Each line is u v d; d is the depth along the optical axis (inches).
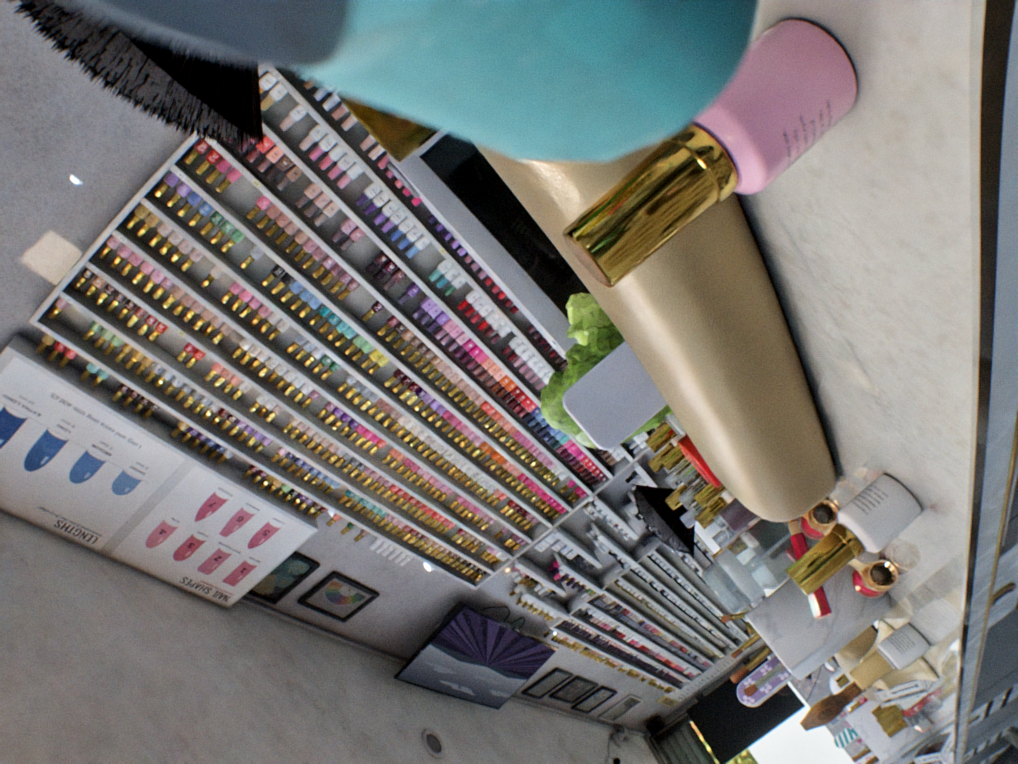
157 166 53.61
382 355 72.64
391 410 76.97
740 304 9.52
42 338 55.99
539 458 91.51
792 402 11.65
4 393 56.13
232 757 65.53
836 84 4.70
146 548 73.52
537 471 96.32
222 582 81.47
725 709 180.12
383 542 89.75
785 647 20.38
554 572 111.70
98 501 67.17
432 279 68.94
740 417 11.53
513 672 121.08
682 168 5.02
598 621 128.77
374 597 98.86
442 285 69.88
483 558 103.54
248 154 54.49
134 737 57.45
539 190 8.26
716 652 165.34
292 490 78.53
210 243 59.60
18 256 52.88
